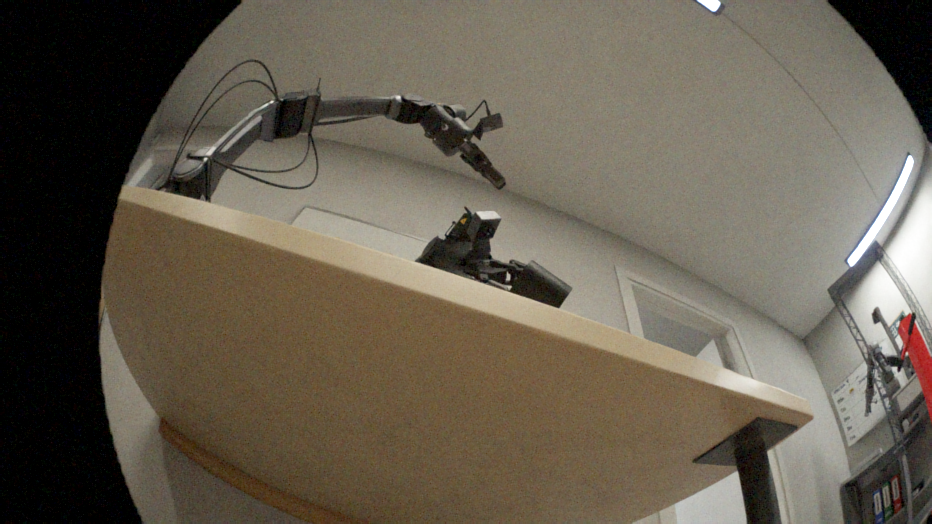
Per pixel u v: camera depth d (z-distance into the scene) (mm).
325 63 1288
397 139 1726
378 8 1099
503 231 1697
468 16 1223
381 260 197
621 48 1350
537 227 1850
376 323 208
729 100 1472
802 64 1128
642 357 240
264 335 219
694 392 260
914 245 1494
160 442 456
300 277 181
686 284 2218
